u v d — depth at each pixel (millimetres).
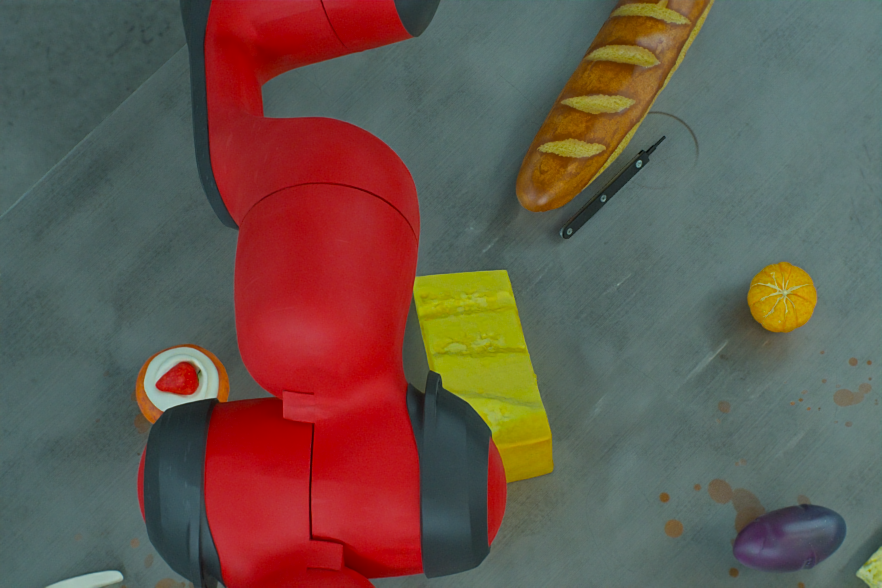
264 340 1366
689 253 2003
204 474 1378
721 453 1942
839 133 2040
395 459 1371
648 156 2027
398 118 2048
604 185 2025
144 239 2012
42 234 2014
